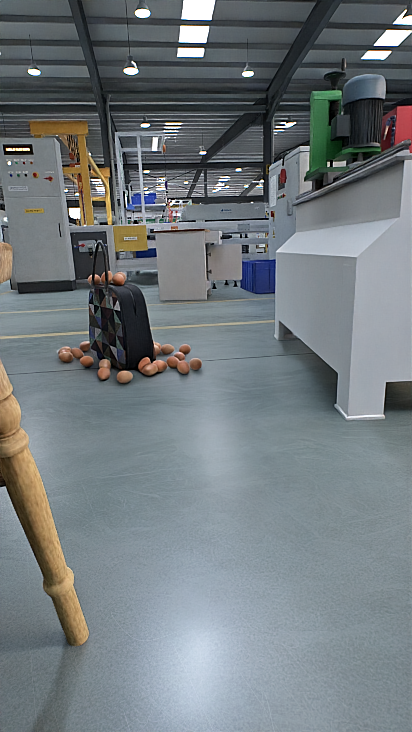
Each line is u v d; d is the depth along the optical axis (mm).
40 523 397
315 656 461
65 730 400
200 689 432
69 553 634
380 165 986
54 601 449
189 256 3517
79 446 981
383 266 968
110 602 543
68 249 4822
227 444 962
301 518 694
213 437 1000
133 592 557
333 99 1409
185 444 970
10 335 2358
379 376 1040
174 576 582
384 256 962
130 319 1513
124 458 916
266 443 960
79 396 1320
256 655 465
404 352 1025
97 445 983
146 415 1148
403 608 517
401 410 1115
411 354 1026
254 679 440
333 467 847
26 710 418
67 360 1712
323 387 1315
